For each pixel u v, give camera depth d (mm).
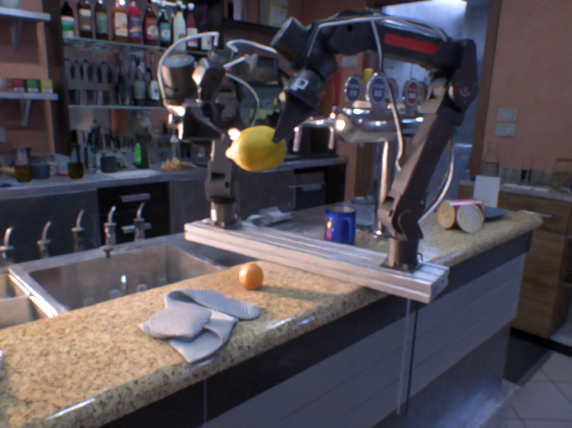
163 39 3034
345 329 953
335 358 964
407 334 1169
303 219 1752
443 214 1465
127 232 2619
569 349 2595
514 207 2653
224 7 3401
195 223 1251
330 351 930
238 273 1011
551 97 2732
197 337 722
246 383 776
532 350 2658
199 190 2877
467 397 1595
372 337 1053
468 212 1423
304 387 908
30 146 2739
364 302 940
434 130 887
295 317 818
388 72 5062
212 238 1198
